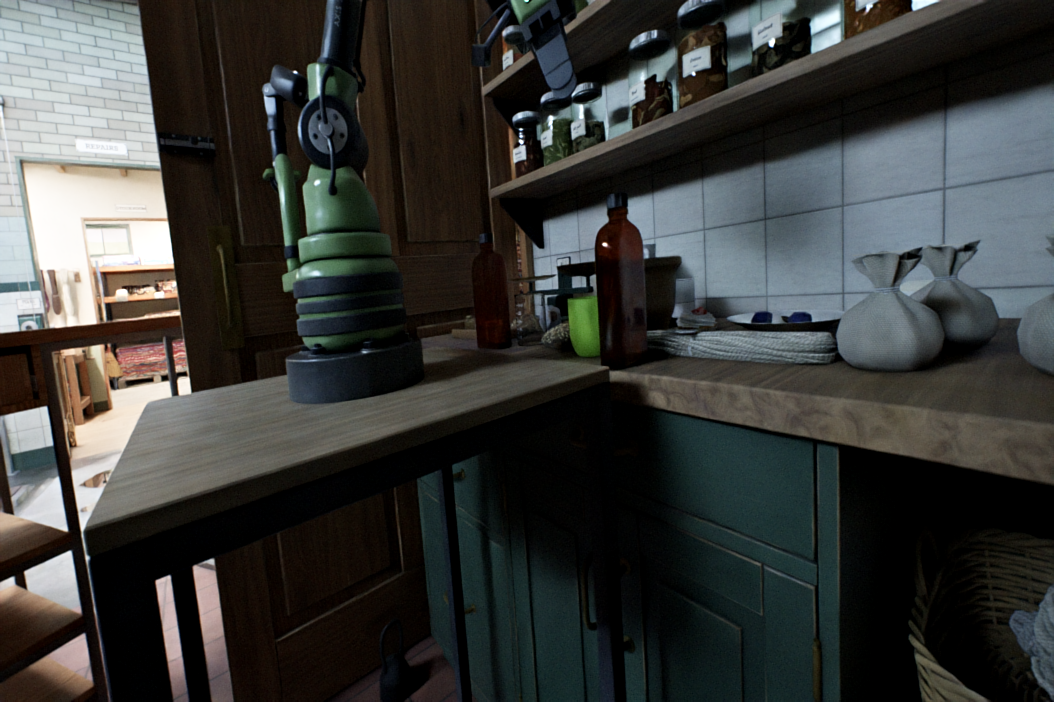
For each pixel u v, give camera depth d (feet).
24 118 11.846
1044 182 2.211
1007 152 2.298
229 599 3.626
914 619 1.721
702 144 3.540
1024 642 1.939
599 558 1.864
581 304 2.355
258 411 1.661
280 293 3.812
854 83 2.570
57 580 6.640
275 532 1.052
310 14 3.923
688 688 1.983
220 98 3.542
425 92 4.645
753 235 3.354
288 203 2.270
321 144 1.747
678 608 1.980
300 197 3.907
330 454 1.124
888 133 2.666
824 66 2.293
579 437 2.356
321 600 4.126
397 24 4.434
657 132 3.109
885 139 2.680
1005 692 1.846
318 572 4.078
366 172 4.259
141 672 0.899
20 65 11.778
